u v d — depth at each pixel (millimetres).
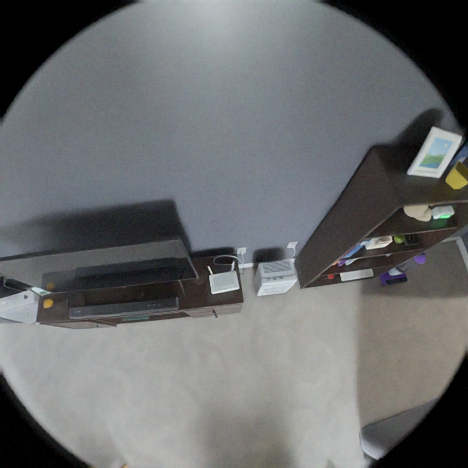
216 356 1955
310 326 2043
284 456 1621
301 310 2103
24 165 787
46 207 1046
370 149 954
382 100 724
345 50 565
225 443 1674
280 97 702
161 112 703
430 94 680
